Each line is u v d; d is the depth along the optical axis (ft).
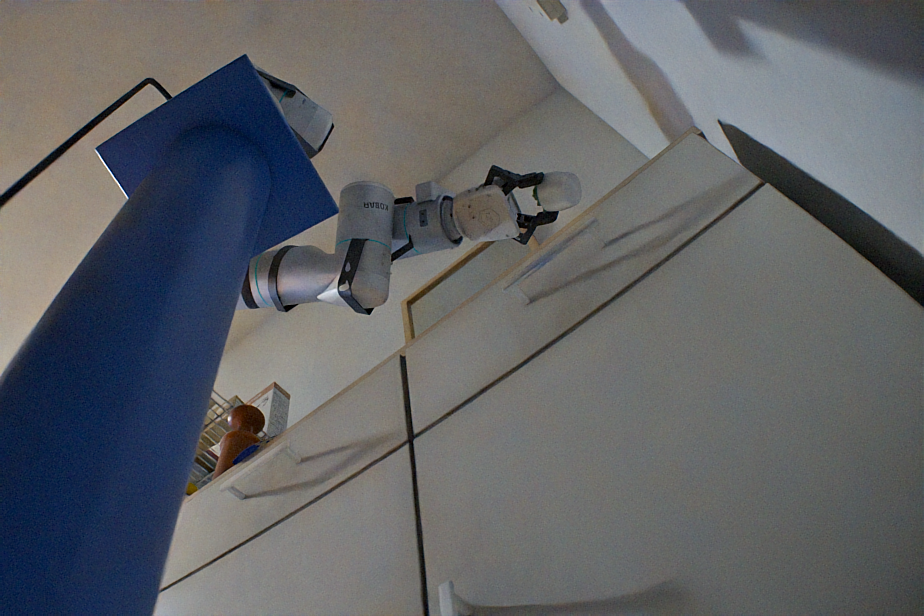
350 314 6.864
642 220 2.319
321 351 6.739
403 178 7.653
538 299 2.471
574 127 6.152
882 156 1.270
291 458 2.873
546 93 7.145
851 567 1.016
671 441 1.593
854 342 1.338
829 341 1.400
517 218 3.931
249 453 3.333
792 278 1.618
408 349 2.907
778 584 1.118
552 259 2.583
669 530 1.416
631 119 4.421
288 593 2.272
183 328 1.496
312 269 3.961
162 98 7.267
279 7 6.800
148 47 7.002
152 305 1.472
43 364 1.215
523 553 1.694
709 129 2.679
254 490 2.985
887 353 1.245
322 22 6.868
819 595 1.032
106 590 0.907
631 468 1.632
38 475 0.973
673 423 1.627
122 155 2.691
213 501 3.188
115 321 1.369
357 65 7.074
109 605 0.897
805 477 1.232
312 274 3.959
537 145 6.468
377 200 3.986
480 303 2.747
